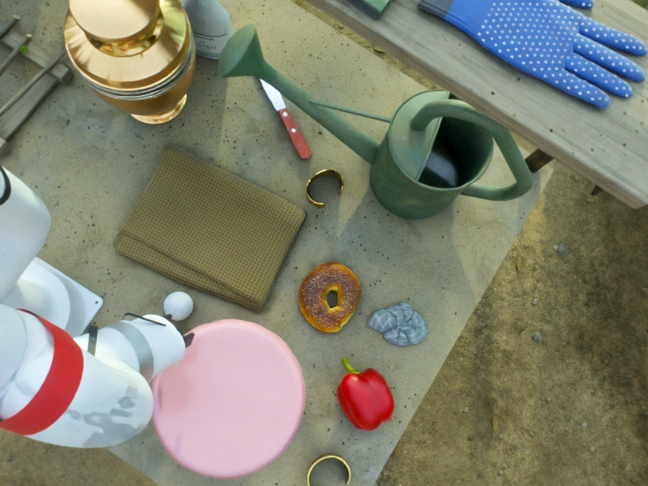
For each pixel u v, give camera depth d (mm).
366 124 962
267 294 868
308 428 848
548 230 1811
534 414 1685
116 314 858
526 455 1657
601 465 1666
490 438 1657
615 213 1846
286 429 730
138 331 625
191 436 718
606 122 551
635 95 560
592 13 576
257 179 924
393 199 875
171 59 742
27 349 459
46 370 456
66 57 940
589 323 1759
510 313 1741
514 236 943
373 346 882
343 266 882
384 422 860
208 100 946
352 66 984
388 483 1604
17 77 925
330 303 891
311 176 933
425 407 1659
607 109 554
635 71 557
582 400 1706
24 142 903
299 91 813
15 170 892
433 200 823
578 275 1788
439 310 904
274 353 750
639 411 1710
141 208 873
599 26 562
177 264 865
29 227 592
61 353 462
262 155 934
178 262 866
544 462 1656
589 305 1771
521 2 556
